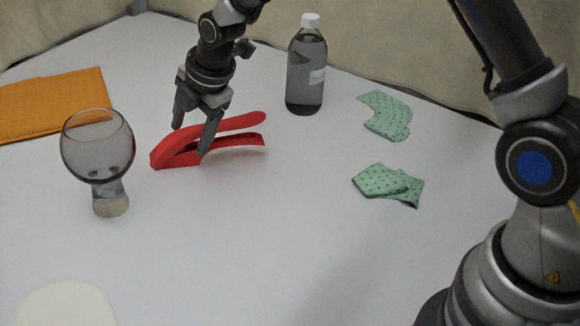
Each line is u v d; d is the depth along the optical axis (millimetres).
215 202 779
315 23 832
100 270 686
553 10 733
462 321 469
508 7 341
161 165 832
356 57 1038
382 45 990
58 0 1187
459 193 778
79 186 817
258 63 1108
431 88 978
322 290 650
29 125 930
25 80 1058
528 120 351
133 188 809
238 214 758
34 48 1186
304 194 786
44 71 1122
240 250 706
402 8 919
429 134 897
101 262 697
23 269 690
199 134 806
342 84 1033
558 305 390
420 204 762
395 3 921
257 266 684
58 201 792
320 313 624
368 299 637
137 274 680
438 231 719
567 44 757
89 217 763
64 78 1063
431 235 714
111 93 1032
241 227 738
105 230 742
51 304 526
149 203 782
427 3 889
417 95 2660
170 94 1019
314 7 1057
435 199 769
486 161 837
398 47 974
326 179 811
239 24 610
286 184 805
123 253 708
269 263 687
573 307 387
